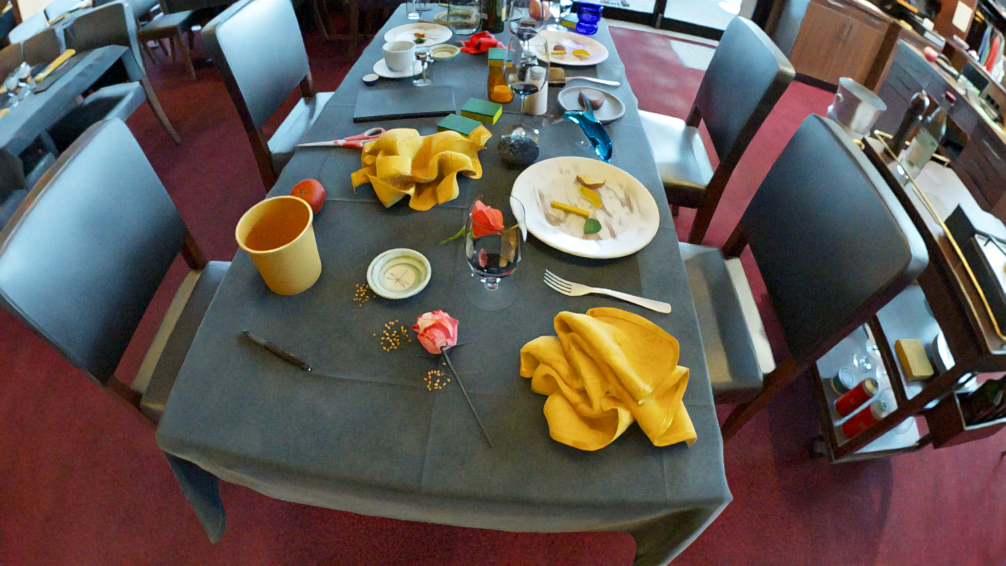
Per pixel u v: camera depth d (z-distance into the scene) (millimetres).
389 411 564
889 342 960
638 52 3129
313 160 883
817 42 2843
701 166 1409
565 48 1241
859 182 678
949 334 730
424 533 1120
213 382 570
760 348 971
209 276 1028
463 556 1086
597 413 530
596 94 1018
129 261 785
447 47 1214
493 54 1174
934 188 926
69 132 1530
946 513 1037
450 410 569
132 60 1650
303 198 740
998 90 1392
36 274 549
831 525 1096
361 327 640
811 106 2914
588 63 1172
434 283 695
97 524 993
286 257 602
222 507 657
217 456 510
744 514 1148
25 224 525
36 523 926
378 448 532
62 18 2288
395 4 2496
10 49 1533
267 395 565
